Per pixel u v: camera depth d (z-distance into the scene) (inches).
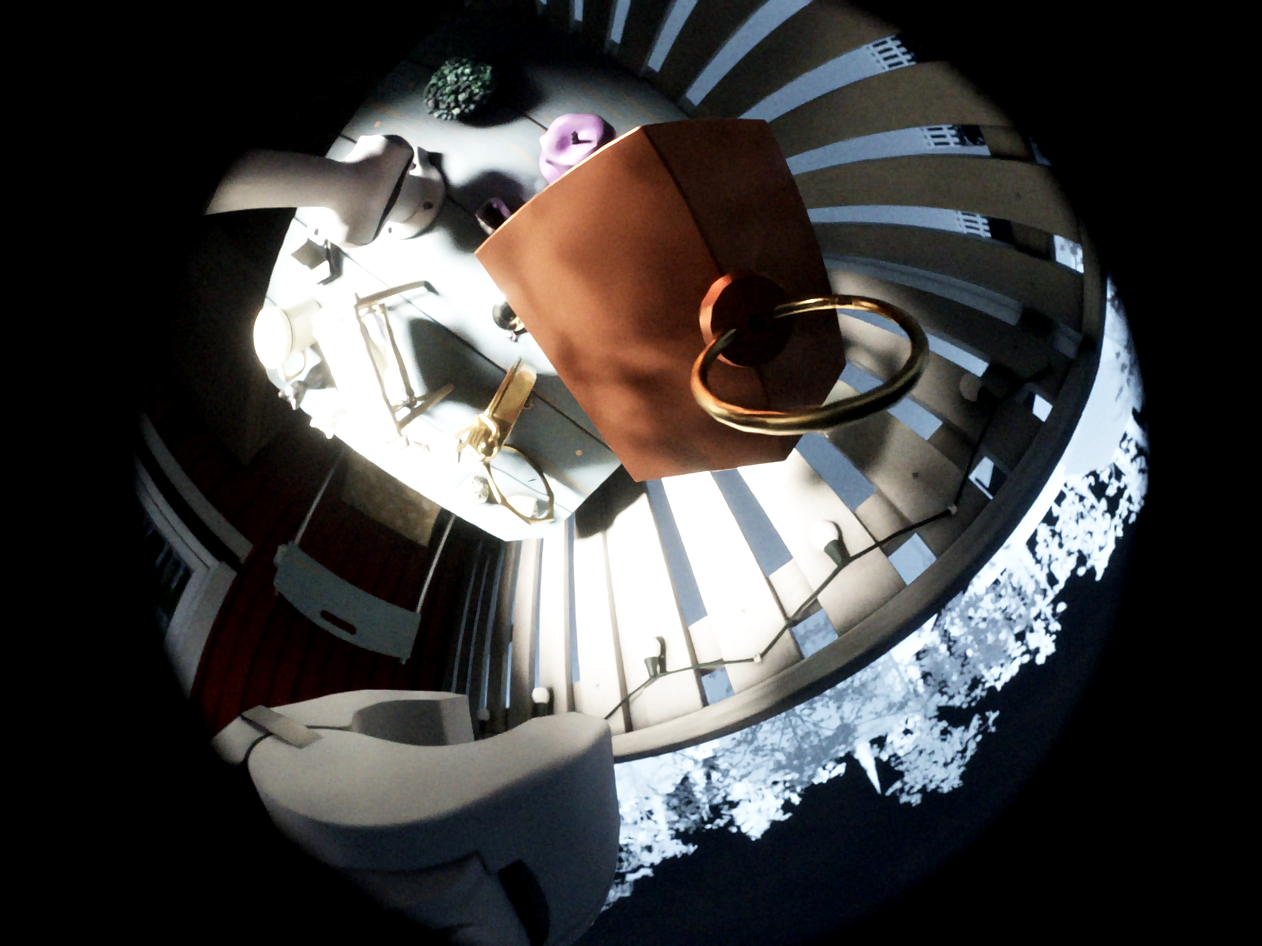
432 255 11.46
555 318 5.92
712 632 16.42
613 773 3.43
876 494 13.66
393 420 10.03
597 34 11.08
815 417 2.42
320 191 3.71
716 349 4.29
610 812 2.71
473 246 11.79
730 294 4.13
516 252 4.97
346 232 6.22
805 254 5.63
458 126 7.68
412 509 29.67
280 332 9.29
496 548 47.24
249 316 16.55
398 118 6.06
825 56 5.08
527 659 25.47
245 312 15.85
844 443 15.79
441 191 9.42
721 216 4.12
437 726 3.23
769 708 10.55
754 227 4.57
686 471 8.14
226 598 13.42
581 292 5.36
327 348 7.75
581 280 5.17
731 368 5.68
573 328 6.00
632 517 26.45
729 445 7.08
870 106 6.72
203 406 14.20
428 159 8.29
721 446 7.17
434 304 12.91
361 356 8.25
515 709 22.39
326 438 40.57
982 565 8.72
